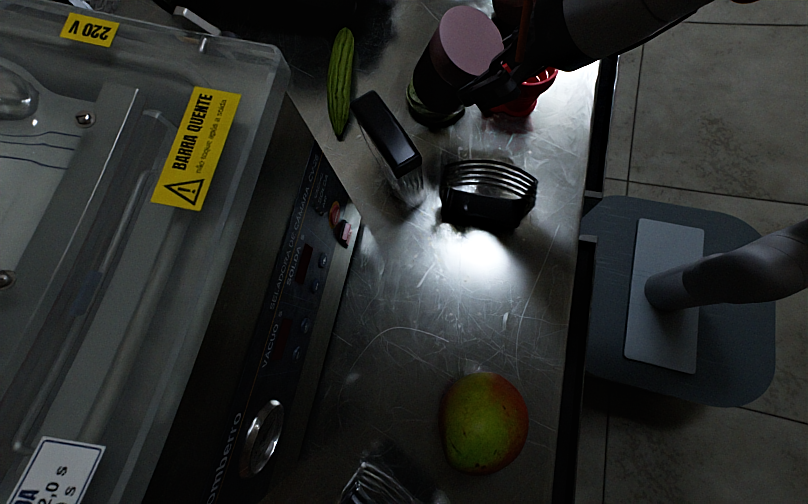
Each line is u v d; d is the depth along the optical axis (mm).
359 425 501
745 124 1328
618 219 964
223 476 300
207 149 227
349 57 608
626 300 914
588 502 1080
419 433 495
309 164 342
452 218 564
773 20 1415
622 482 1088
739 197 1270
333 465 492
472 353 516
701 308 902
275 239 309
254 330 303
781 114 1330
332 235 438
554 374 504
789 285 585
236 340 280
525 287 534
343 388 514
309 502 483
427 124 604
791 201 1257
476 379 426
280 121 283
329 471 490
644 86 1384
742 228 943
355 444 496
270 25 665
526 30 316
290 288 352
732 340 882
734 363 871
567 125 591
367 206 576
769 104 1341
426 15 654
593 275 590
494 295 534
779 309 1180
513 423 389
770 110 1335
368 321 534
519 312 526
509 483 477
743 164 1295
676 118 1348
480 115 603
